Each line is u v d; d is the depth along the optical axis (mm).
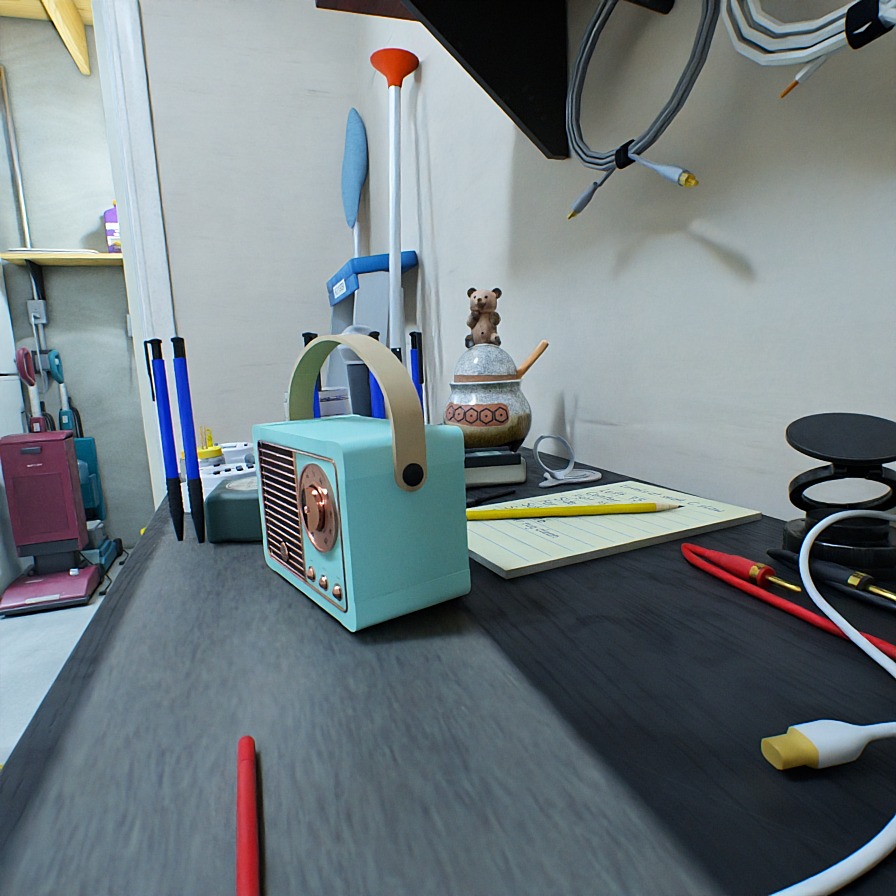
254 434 330
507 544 357
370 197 1509
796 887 124
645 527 377
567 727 188
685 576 307
